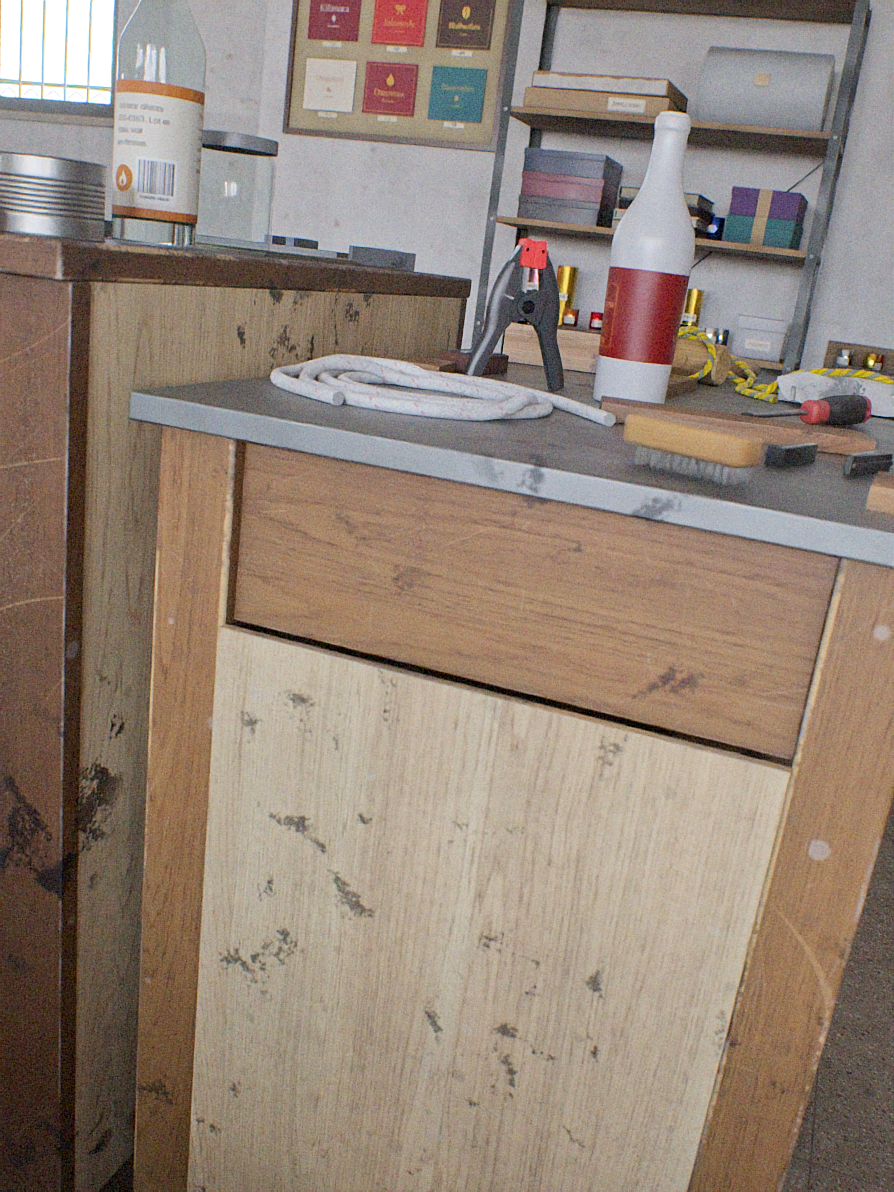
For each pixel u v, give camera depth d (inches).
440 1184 34.81
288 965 34.83
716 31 130.84
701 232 130.55
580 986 31.18
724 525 26.08
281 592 32.54
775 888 28.64
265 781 33.39
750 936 28.97
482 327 135.14
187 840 35.38
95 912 39.07
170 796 35.19
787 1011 29.35
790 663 27.68
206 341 37.94
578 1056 31.78
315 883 33.65
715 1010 29.85
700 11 129.24
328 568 31.78
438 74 143.21
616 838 29.66
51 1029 38.49
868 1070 60.05
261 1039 36.02
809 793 27.70
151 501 36.93
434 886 32.13
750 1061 30.10
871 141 127.81
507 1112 33.17
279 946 34.77
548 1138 32.87
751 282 136.38
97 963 39.92
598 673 29.59
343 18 145.85
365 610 31.67
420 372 40.35
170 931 36.61
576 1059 31.83
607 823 29.65
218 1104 37.47
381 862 32.59
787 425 37.93
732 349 128.03
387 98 146.38
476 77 141.57
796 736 28.08
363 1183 35.98
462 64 142.00
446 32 141.52
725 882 28.84
